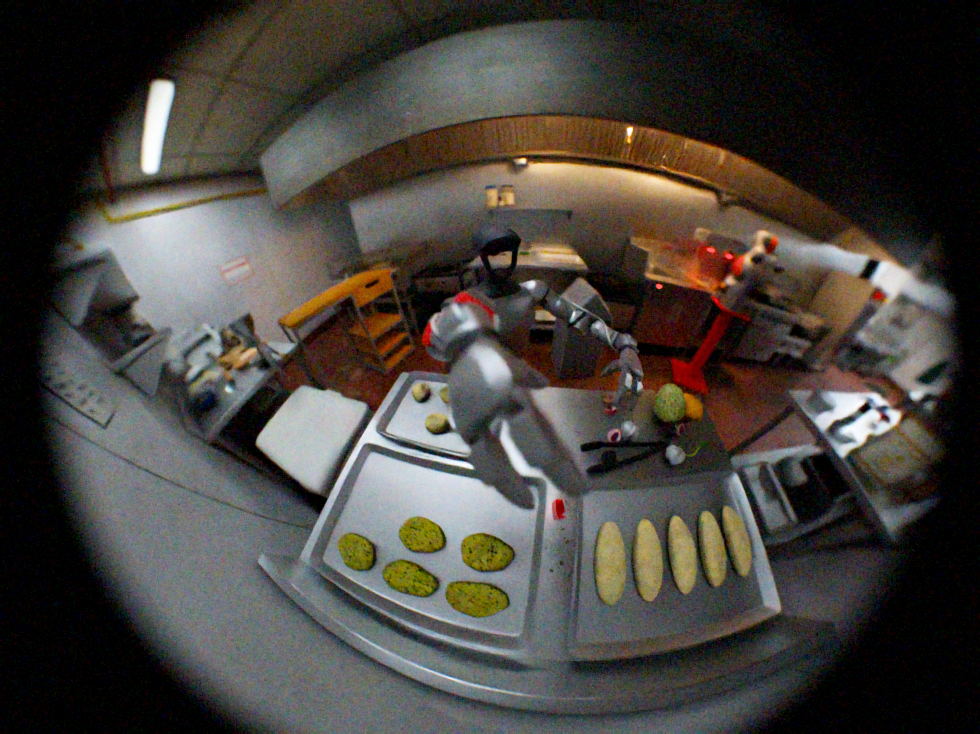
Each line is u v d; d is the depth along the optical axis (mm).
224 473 313
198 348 848
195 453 246
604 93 478
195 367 713
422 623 158
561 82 484
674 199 1381
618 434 418
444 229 2193
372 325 1858
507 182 1720
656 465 363
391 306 3003
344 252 3065
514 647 133
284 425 602
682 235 1609
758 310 1219
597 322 610
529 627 158
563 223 1935
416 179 1761
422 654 104
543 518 302
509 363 159
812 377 1266
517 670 99
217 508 161
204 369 814
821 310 1039
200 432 354
